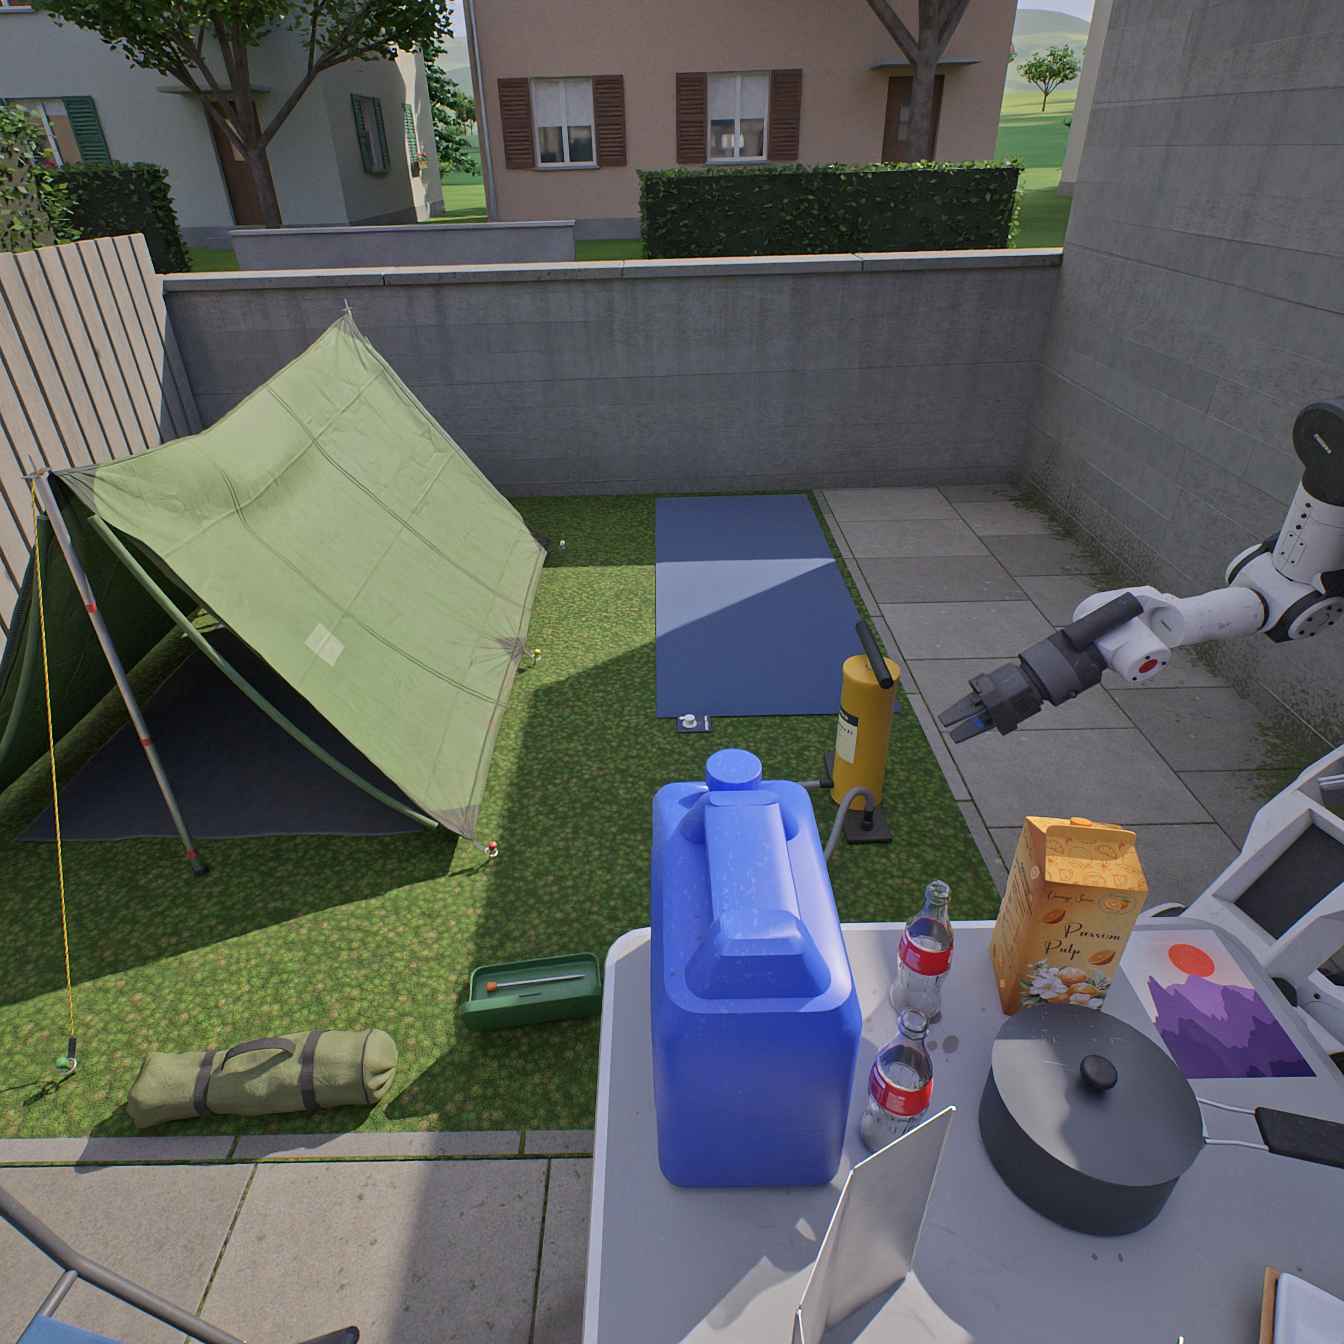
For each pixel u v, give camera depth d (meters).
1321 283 2.209
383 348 3.821
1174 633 1.155
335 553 2.525
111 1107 1.529
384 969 1.773
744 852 0.680
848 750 2.060
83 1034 1.659
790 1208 0.725
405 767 2.055
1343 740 2.174
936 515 3.839
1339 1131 0.682
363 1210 1.369
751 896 0.640
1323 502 1.037
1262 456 2.441
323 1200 1.383
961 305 3.731
